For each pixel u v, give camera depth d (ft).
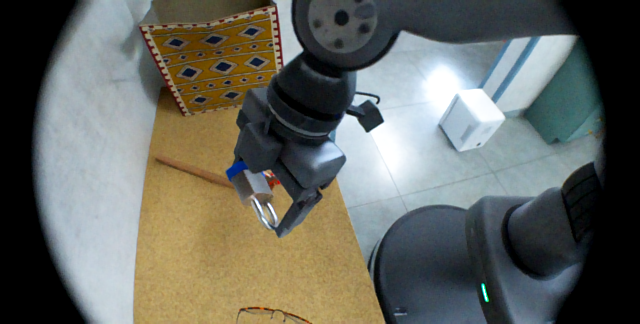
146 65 2.269
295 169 0.697
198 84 2.054
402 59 6.419
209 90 2.124
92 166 1.323
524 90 4.644
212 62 1.962
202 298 1.443
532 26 0.407
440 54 6.659
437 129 5.035
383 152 4.654
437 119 5.200
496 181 4.355
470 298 2.514
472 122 4.145
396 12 0.434
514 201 1.616
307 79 0.545
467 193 4.201
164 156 1.954
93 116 1.397
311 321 1.401
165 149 2.075
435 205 3.172
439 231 2.957
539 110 4.978
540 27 0.406
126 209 1.592
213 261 1.576
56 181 1.013
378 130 4.965
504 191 4.237
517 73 4.141
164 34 1.632
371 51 0.493
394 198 4.114
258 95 0.767
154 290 1.446
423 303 2.494
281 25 2.532
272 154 0.705
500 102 4.777
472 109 4.141
